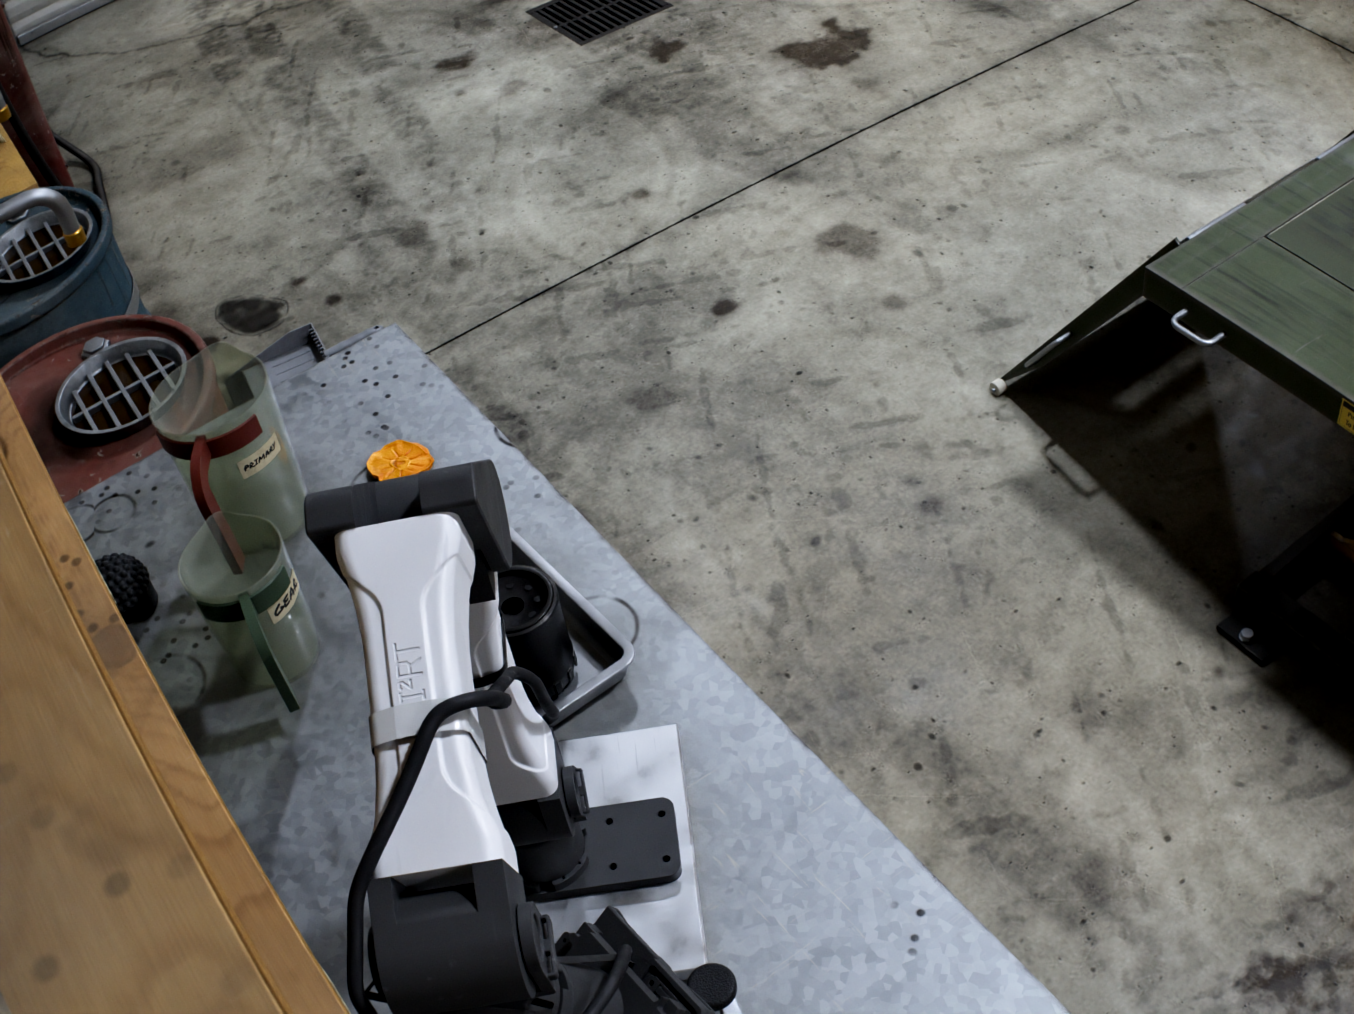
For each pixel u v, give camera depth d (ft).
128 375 5.911
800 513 8.515
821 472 8.716
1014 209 10.244
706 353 9.577
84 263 6.474
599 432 9.194
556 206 10.951
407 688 2.363
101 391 5.817
